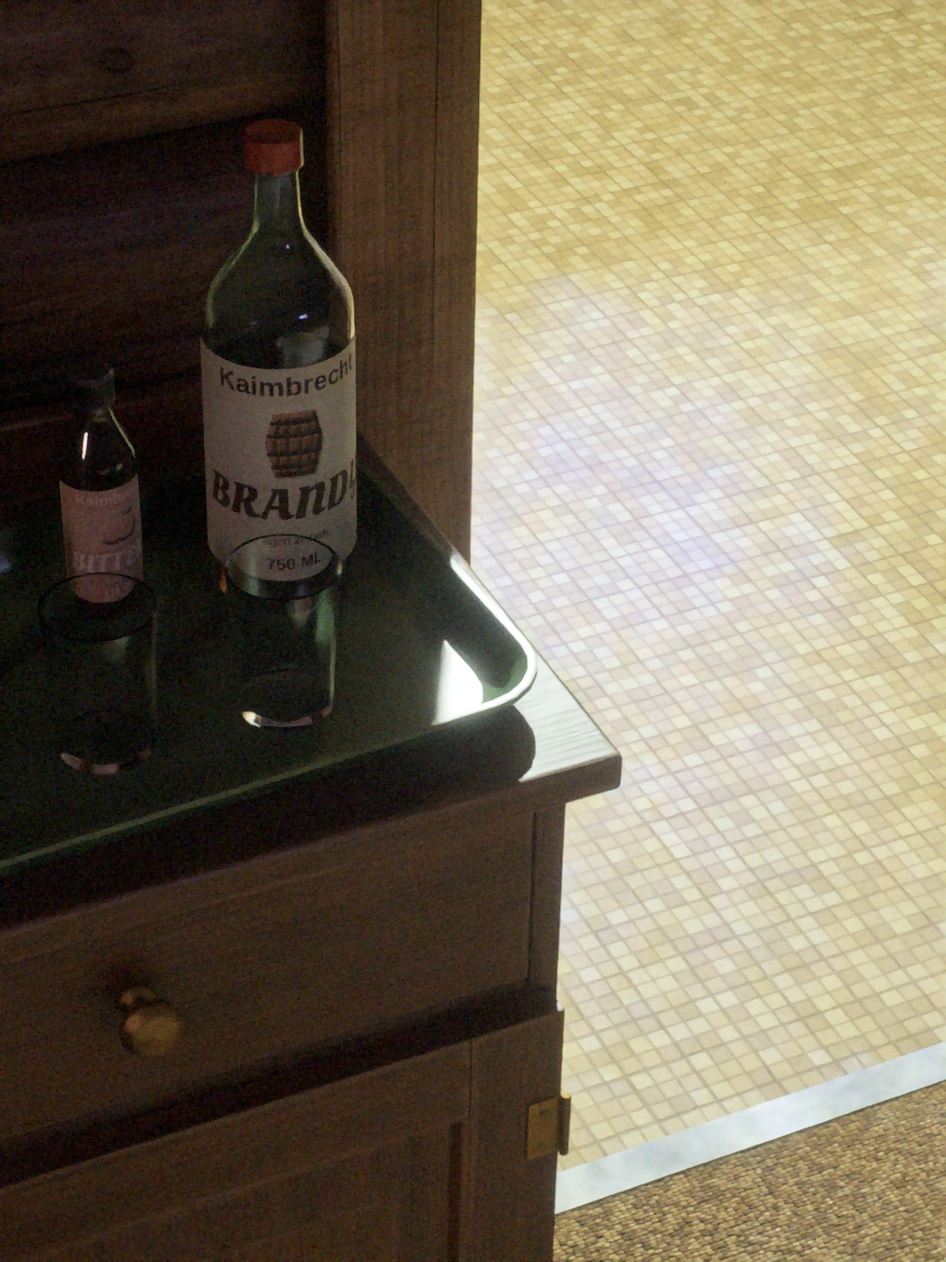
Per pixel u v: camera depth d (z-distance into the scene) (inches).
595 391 138.85
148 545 67.17
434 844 61.98
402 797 59.98
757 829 112.47
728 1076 101.47
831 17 174.65
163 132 71.21
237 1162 63.64
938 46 171.56
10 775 60.23
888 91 166.43
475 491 131.54
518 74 167.34
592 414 137.14
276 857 58.51
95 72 67.23
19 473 67.99
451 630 64.50
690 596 125.14
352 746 59.54
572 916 108.15
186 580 66.08
